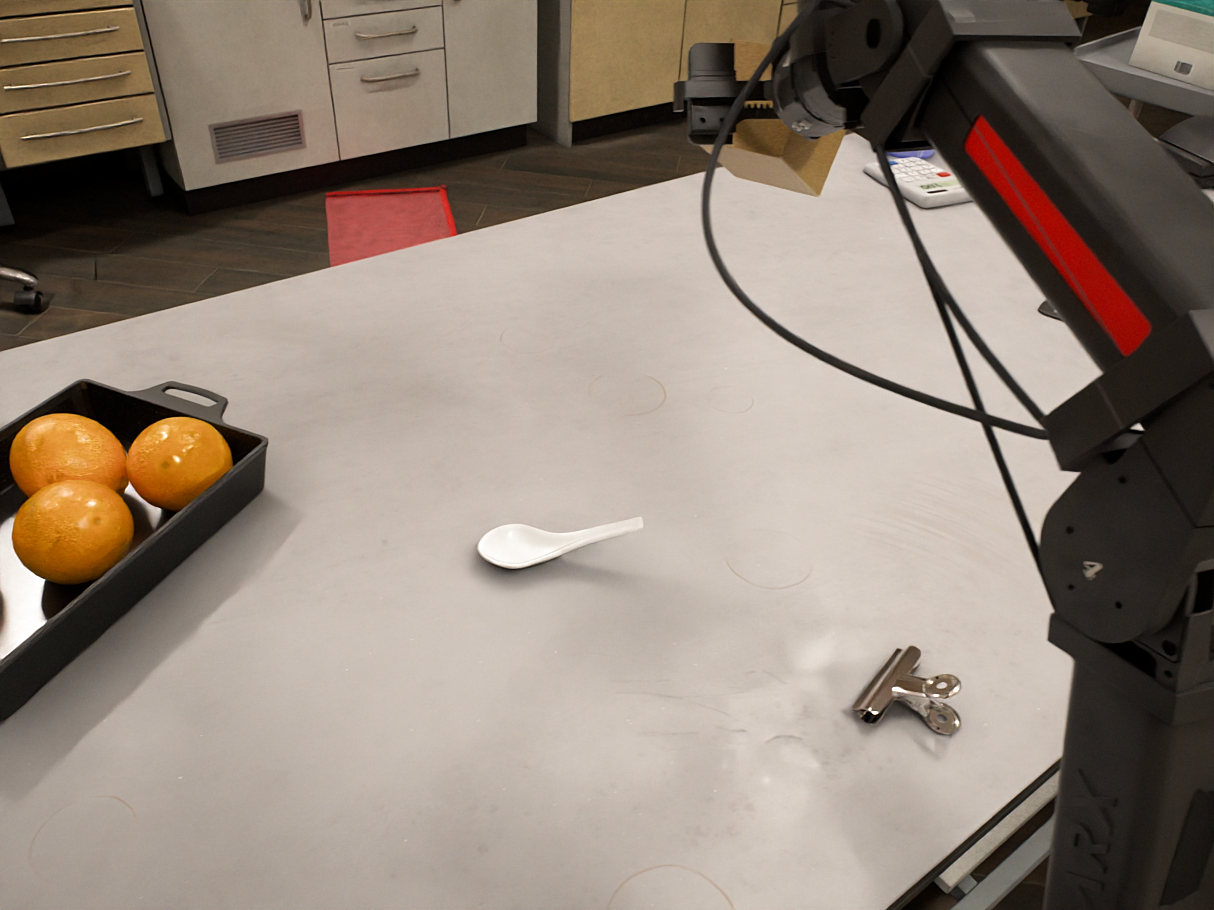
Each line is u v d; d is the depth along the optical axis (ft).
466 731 2.151
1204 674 1.154
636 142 12.160
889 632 2.451
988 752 2.186
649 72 11.950
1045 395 3.346
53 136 8.276
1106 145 1.214
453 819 1.984
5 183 10.110
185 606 2.388
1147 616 1.107
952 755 2.174
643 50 11.723
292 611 2.395
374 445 2.924
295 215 10.015
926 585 2.590
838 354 3.481
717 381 3.300
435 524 2.668
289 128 9.846
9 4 7.722
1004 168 1.289
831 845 1.987
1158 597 1.087
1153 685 1.169
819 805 2.057
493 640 2.358
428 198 10.516
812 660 2.365
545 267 3.872
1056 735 2.233
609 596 2.494
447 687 2.241
